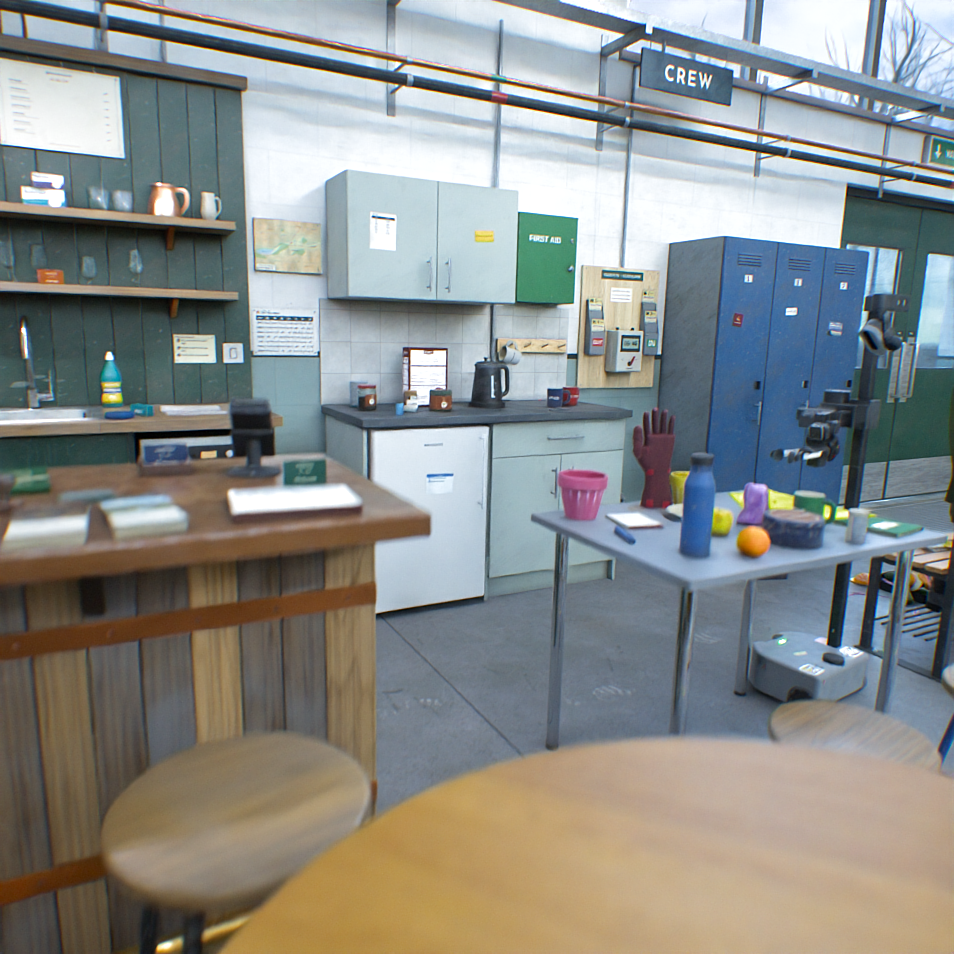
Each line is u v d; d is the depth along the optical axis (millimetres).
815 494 2086
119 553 1050
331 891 675
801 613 3449
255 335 3331
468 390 3876
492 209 3413
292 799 920
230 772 972
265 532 1142
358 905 659
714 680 2752
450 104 3555
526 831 762
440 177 3600
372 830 758
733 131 4385
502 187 3762
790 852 740
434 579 3321
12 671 1199
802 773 876
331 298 3452
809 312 4329
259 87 3153
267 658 1398
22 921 1279
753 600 2565
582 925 642
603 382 4261
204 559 1106
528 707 2521
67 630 1223
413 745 2273
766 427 4342
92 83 2851
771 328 4209
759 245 4048
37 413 2859
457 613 3349
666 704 2564
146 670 1297
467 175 3662
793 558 1775
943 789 851
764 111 4456
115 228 2988
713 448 4173
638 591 3694
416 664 2827
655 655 2956
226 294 3050
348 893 673
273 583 1376
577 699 2584
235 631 1360
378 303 3562
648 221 4221
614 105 3732
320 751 1024
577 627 3221
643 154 4120
